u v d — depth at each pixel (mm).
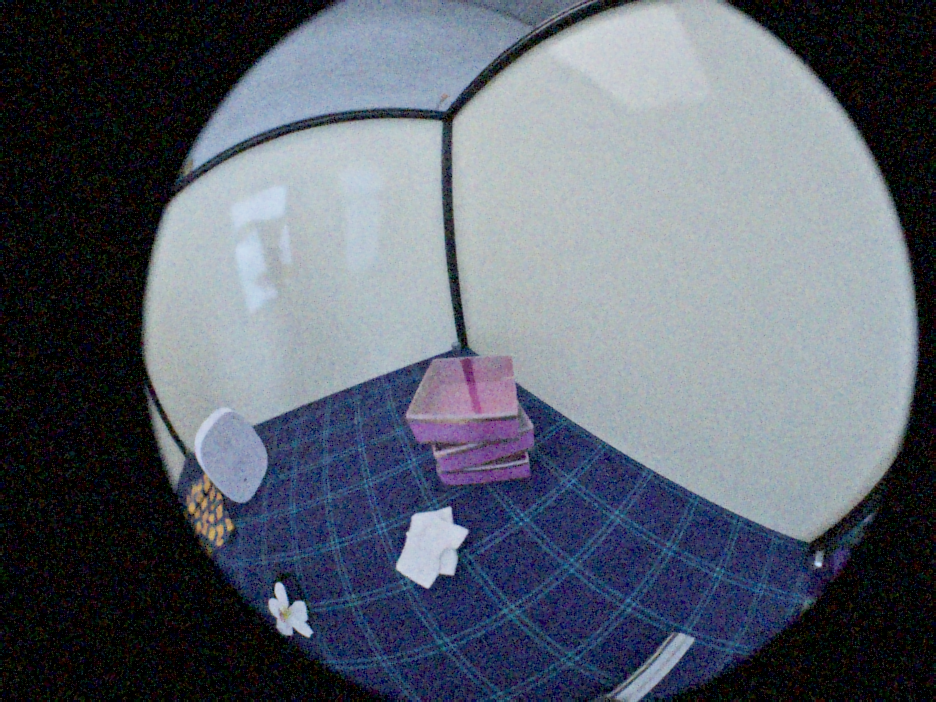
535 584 112
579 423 301
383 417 307
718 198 100
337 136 186
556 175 202
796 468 71
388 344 420
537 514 183
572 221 211
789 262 72
